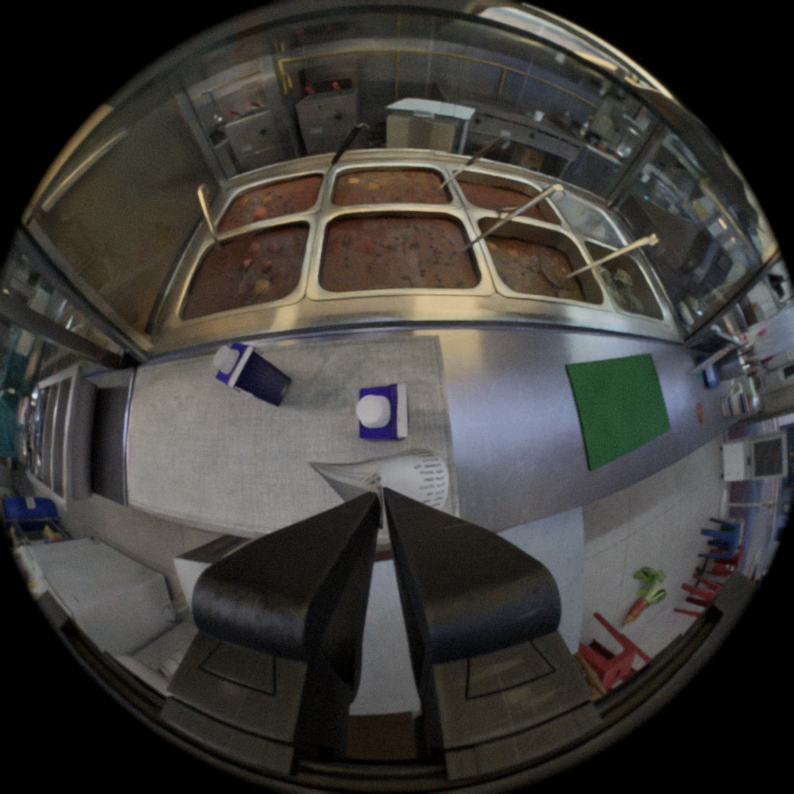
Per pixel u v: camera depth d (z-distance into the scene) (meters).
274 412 0.309
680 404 0.327
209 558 0.360
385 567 0.351
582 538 0.357
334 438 0.303
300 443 0.300
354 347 0.334
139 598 0.568
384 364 0.328
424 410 0.314
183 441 0.293
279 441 0.300
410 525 0.051
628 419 0.312
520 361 0.335
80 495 0.200
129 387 0.313
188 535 0.966
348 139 0.322
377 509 0.084
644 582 0.865
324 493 0.286
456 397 0.320
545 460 0.300
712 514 0.927
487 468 0.298
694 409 0.325
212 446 0.294
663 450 0.301
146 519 0.955
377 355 0.331
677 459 0.295
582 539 0.356
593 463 0.294
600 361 0.338
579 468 0.297
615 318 0.370
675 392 0.334
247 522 0.270
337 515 0.059
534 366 0.334
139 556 0.871
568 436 0.309
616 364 0.338
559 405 0.320
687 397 0.333
